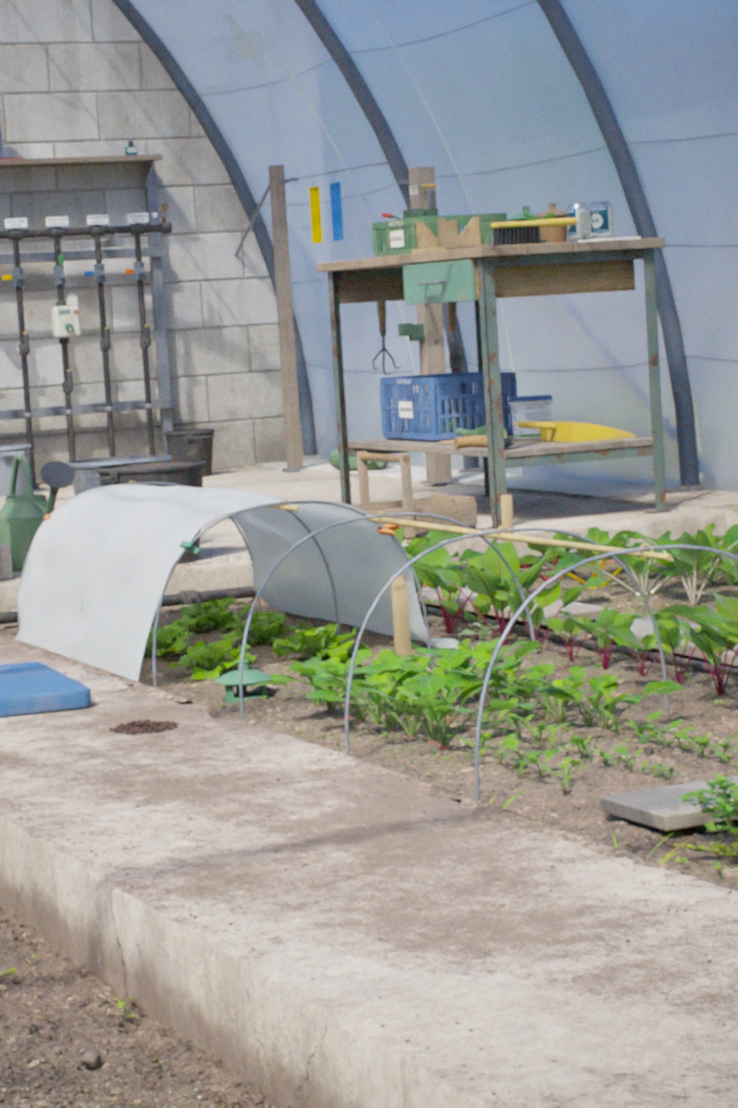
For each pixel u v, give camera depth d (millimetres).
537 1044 2243
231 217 10828
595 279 7405
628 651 5291
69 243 10548
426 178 8986
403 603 4977
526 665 5272
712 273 7785
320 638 5491
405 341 9941
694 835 3521
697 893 2766
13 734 4126
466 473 9466
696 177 7661
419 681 4455
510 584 5520
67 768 3782
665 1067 2156
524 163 8562
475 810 3281
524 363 9058
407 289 7636
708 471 8061
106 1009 2902
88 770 3755
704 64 7322
